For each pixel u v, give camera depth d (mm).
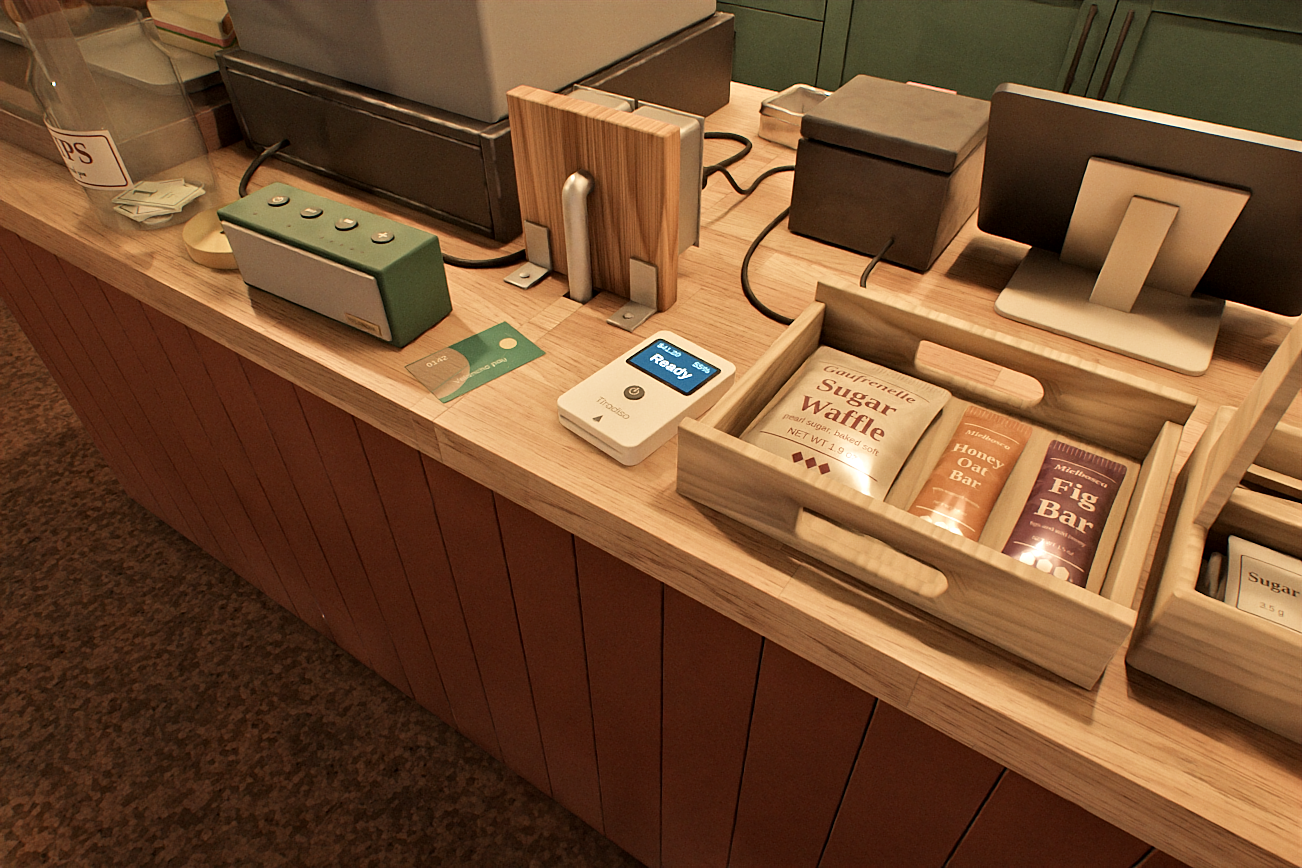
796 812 828
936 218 642
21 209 758
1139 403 489
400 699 1400
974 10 1733
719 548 464
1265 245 569
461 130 660
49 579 1586
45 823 1248
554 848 1222
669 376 550
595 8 708
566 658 932
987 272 679
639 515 482
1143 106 1661
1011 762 407
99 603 1545
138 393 1276
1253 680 372
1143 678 404
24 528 1681
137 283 699
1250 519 409
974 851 684
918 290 659
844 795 755
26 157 840
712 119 914
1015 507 479
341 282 579
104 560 1620
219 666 1447
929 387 541
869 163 647
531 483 517
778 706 729
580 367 586
